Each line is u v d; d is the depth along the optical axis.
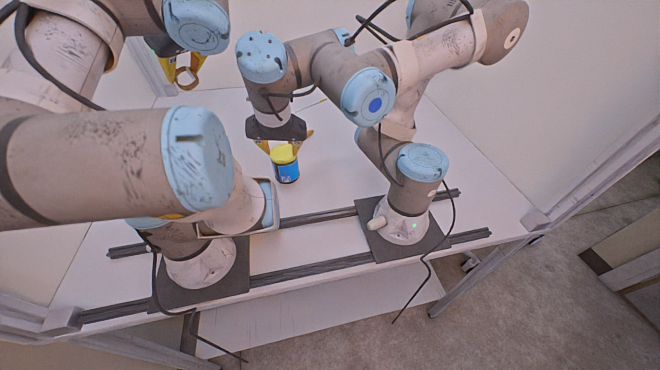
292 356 1.153
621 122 0.464
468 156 0.796
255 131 0.454
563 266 1.491
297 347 1.178
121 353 0.595
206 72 1.010
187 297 0.458
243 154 0.777
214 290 0.467
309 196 0.666
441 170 0.410
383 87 0.258
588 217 1.748
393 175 0.461
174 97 1.010
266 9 0.901
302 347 1.178
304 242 0.571
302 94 0.307
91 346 0.521
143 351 0.637
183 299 0.455
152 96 0.972
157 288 0.467
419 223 0.509
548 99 0.584
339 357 1.155
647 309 1.270
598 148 0.505
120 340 0.578
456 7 0.330
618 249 1.343
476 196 0.679
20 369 0.517
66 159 0.134
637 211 1.796
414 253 0.529
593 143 0.512
